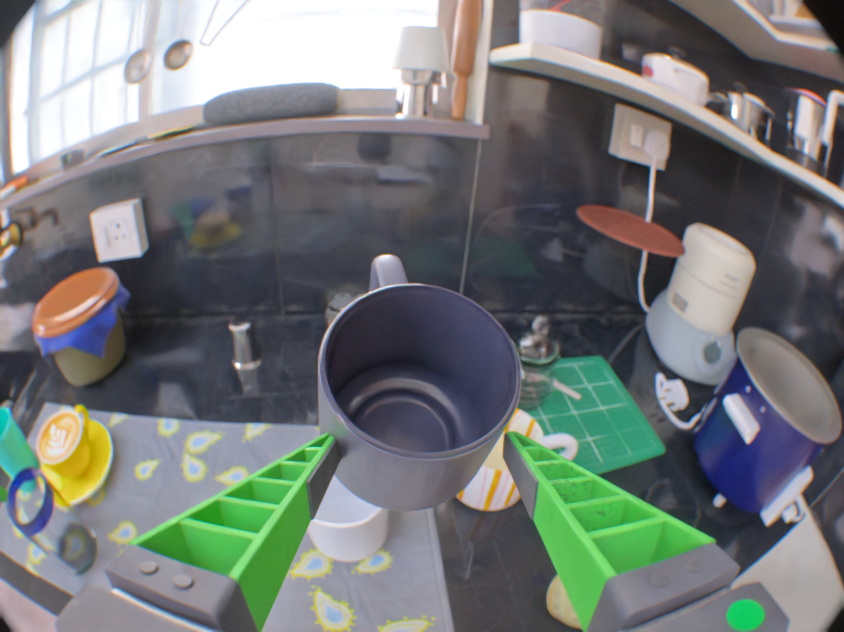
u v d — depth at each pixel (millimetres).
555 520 89
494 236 631
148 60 381
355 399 224
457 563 333
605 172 578
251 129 471
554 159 561
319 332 630
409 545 347
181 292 611
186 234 553
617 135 523
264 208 555
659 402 537
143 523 306
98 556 246
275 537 78
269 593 68
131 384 479
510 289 694
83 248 515
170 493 349
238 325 517
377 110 572
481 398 204
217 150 486
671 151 554
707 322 554
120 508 310
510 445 143
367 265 635
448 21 489
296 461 130
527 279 686
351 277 644
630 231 478
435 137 527
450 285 676
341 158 529
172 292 608
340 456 155
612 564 72
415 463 130
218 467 394
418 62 458
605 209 548
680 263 597
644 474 422
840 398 273
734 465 324
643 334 699
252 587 61
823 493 268
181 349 561
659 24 399
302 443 443
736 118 383
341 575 312
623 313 761
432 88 503
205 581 52
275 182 534
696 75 325
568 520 81
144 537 60
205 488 367
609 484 97
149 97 470
